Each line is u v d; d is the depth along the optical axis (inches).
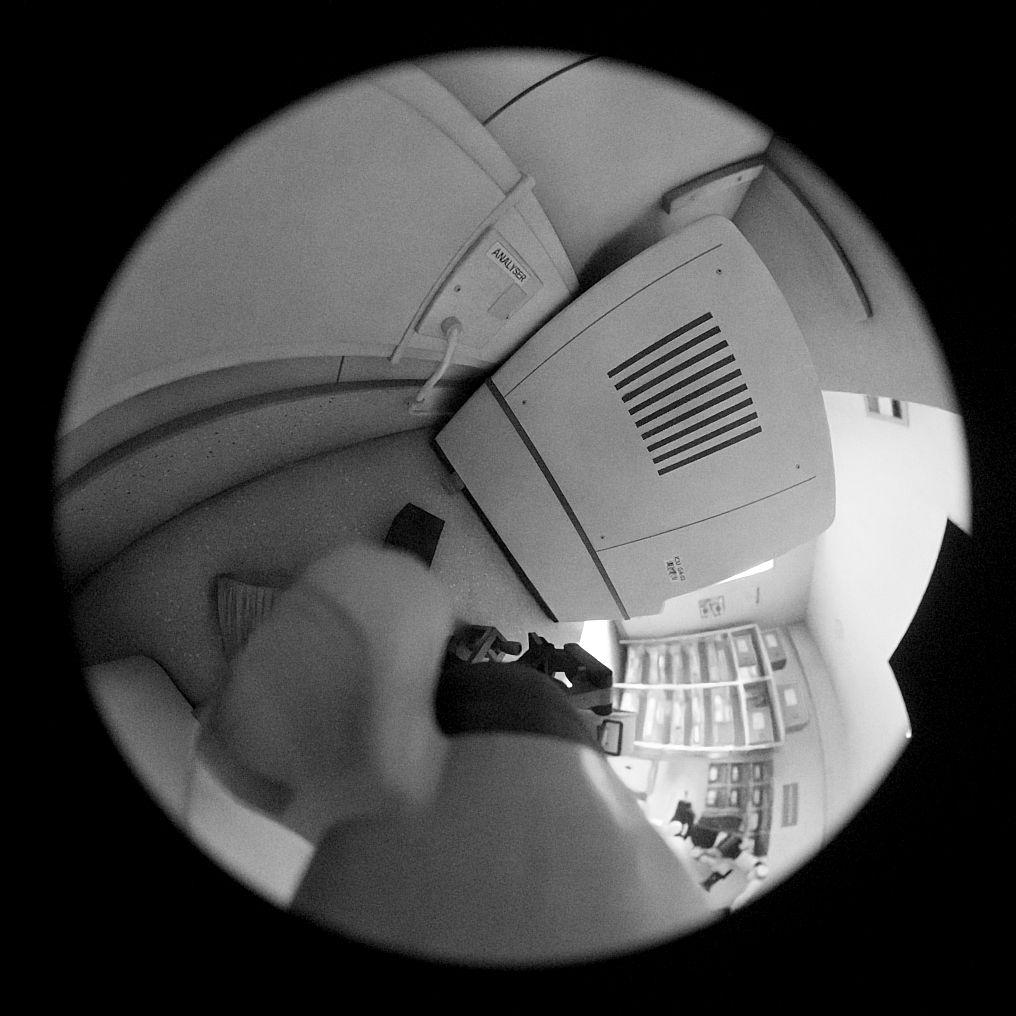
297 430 5.59
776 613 56.42
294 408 4.75
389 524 9.42
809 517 4.52
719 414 5.40
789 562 48.27
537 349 7.42
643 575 9.75
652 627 95.56
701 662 75.08
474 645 9.54
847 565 23.18
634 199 2.81
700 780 32.18
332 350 3.44
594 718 31.19
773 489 5.19
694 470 6.67
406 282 3.00
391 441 10.93
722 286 3.36
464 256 2.96
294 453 6.39
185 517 3.13
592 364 6.81
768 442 4.76
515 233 2.86
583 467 8.89
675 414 6.22
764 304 2.86
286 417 4.76
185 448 2.24
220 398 2.64
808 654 36.95
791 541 5.26
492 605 12.14
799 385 3.33
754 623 64.13
